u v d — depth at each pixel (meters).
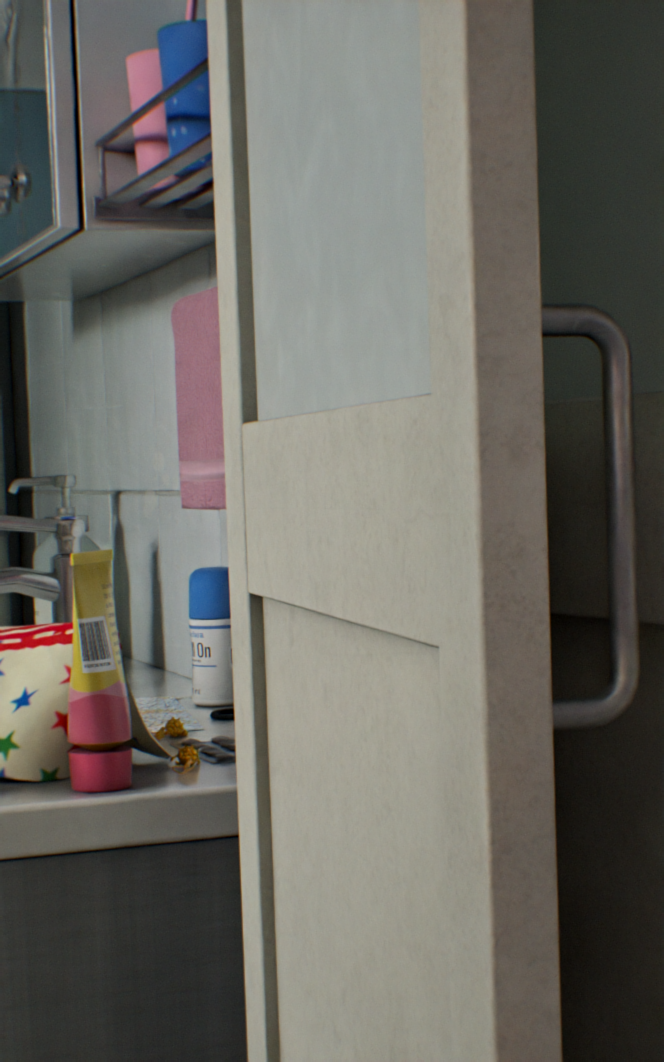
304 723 0.837
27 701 1.144
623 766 0.704
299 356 0.815
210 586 1.454
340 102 0.724
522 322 0.557
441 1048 0.651
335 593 0.738
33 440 2.319
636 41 0.671
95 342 1.973
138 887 1.083
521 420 0.558
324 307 0.766
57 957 1.069
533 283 0.557
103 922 1.077
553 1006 0.571
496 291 0.554
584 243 0.708
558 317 0.580
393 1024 0.713
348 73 0.711
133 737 1.182
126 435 1.869
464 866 0.586
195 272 1.606
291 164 0.811
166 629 1.764
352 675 0.747
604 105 0.691
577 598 0.712
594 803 0.723
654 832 0.689
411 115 0.633
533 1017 0.570
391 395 0.675
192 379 1.391
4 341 2.423
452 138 0.561
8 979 1.060
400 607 0.647
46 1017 1.068
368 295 0.699
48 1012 1.068
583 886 0.733
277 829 0.907
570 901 0.742
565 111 0.714
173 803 1.083
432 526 0.605
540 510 0.561
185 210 1.457
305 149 0.784
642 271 0.676
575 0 0.703
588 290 0.707
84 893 1.072
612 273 0.693
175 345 1.429
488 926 0.566
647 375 0.677
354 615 0.710
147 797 1.078
